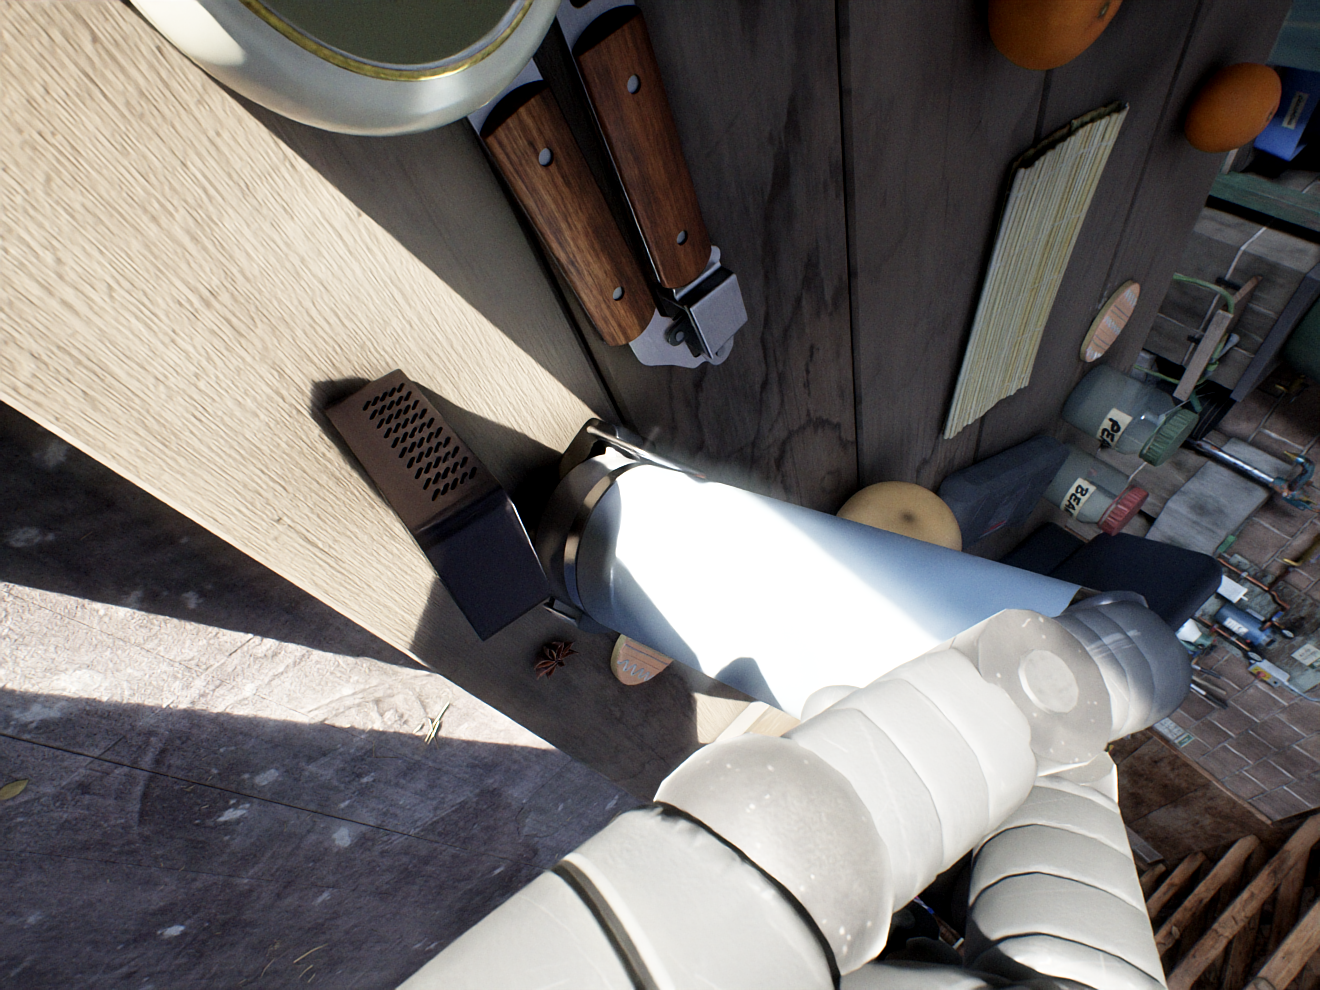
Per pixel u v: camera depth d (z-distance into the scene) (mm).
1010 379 633
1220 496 3363
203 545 1120
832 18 294
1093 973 59
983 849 81
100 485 974
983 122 401
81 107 172
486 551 227
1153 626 86
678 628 281
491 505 218
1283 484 3116
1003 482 719
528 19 150
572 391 328
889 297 448
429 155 228
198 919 1674
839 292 412
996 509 755
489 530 222
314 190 214
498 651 413
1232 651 4570
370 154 217
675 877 52
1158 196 624
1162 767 6254
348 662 1476
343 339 246
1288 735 4723
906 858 61
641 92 241
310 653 1396
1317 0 1765
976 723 69
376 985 2530
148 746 1286
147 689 1213
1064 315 653
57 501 952
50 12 160
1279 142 2209
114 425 218
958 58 356
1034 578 232
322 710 1514
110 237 190
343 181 217
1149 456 768
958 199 431
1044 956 60
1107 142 481
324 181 214
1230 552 4056
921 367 534
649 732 628
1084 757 72
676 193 275
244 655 1298
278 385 242
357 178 219
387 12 181
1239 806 5684
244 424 242
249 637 1281
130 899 1492
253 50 128
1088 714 75
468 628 383
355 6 180
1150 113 521
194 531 1097
